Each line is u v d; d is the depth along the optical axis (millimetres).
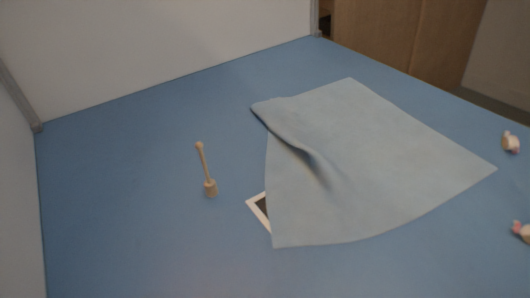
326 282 420
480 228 464
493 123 643
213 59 928
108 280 446
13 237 417
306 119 699
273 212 513
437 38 1812
